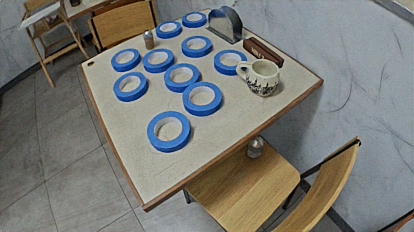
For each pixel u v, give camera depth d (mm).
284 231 446
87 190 1201
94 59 799
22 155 1338
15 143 1408
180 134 539
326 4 538
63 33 1998
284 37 761
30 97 1749
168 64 717
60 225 1044
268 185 775
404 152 525
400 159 548
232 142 552
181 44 780
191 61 755
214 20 830
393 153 567
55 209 1104
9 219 1011
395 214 637
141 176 497
